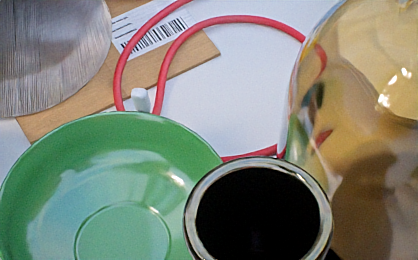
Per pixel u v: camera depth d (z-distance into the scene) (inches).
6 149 31.82
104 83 33.04
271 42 34.04
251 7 35.02
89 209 29.98
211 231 20.13
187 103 32.64
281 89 32.84
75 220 29.75
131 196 30.19
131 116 29.57
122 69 33.10
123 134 30.14
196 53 33.66
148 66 33.40
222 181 19.86
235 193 20.25
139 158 30.44
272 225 21.12
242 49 33.91
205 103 32.62
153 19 34.26
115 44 34.02
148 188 30.21
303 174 19.66
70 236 29.46
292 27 34.08
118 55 33.73
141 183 30.29
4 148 31.84
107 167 30.46
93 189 30.22
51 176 29.91
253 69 33.38
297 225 20.37
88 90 32.89
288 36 34.18
